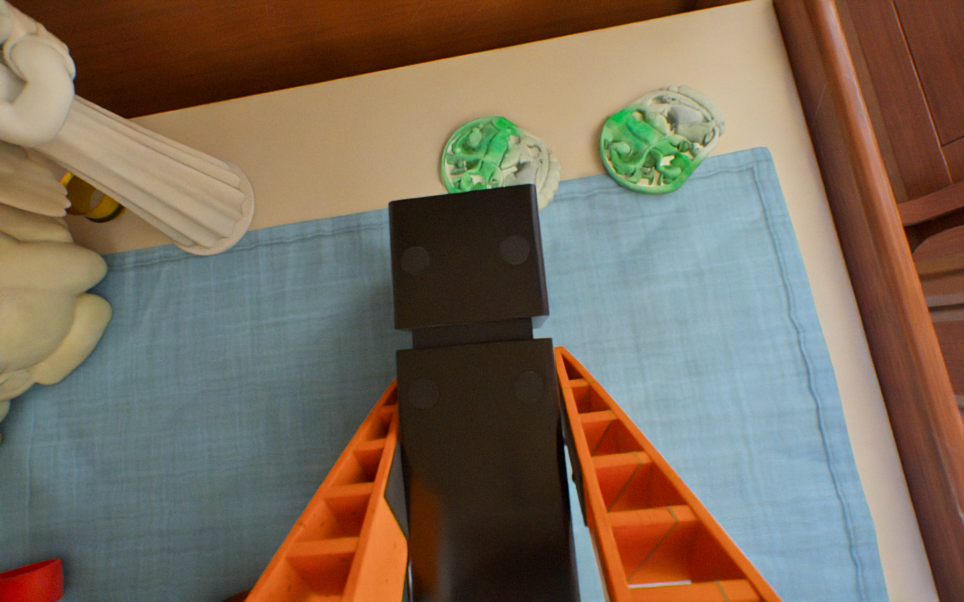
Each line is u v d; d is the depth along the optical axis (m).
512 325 0.124
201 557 0.190
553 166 0.195
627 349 0.184
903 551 0.163
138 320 0.211
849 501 0.165
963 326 0.848
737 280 0.182
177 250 0.215
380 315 0.198
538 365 0.119
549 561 0.111
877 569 0.161
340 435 0.191
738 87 0.198
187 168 0.180
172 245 0.216
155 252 0.216
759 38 0.200
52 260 0.180
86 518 0.199
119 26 0.209
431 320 0.125
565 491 0.114
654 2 0.236
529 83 0.210
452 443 0.119
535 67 0.210
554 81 0.208
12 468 0.206
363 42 0.238
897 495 0.166
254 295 0.206
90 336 0.199
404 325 0.126
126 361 0.208
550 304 0.190
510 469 0.116
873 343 0.175
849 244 0.180
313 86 0.223
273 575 0.093
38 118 0.122
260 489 0.192
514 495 0.115
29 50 0.116
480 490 0.116
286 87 0.267
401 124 0.214
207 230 0.199
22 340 0.174
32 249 0.176
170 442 0.199
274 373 0.199
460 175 0.203
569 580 0.110
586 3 0.231
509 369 0.120
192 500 0.195
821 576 0.163
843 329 0.177
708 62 0.201
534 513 0.114
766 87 0.196
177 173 0.178
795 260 0.181
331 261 0.205
